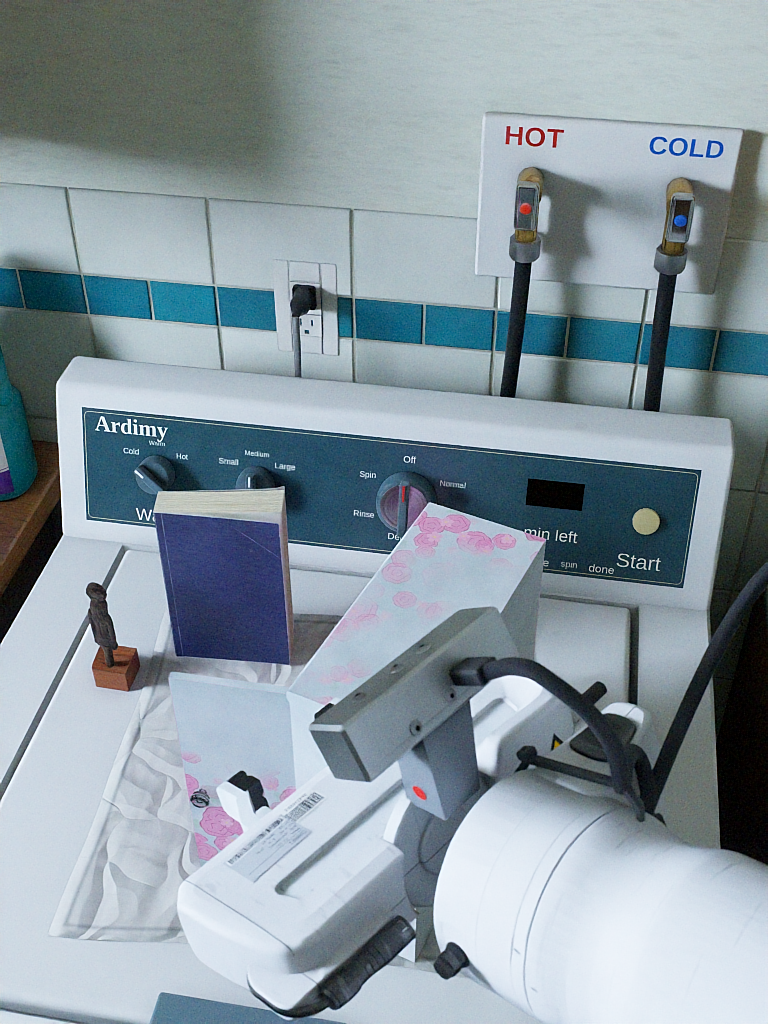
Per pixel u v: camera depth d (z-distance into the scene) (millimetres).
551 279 1233
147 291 1337
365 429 1202
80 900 955
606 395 1318
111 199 1271
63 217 1295
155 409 1232
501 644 493
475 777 501
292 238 1264
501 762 528
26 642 1180
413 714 464
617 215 1177
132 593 1224
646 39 1082
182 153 1230
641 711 520
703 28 1068
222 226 1269
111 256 1315
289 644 1145
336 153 1201
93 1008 888
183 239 1287
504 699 572
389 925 479
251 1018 865
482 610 496
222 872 508
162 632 1181
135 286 1334
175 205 1263
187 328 1358
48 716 1101
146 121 1215
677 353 1270
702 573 1198
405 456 1205
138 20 1151
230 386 1235
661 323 1206
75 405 1245
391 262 1261
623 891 425
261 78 1166
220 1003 873
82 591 1235
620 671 1141
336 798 534
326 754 463
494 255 1227
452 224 1222
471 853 461
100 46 1174
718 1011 384
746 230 1178
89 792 1036
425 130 1171
